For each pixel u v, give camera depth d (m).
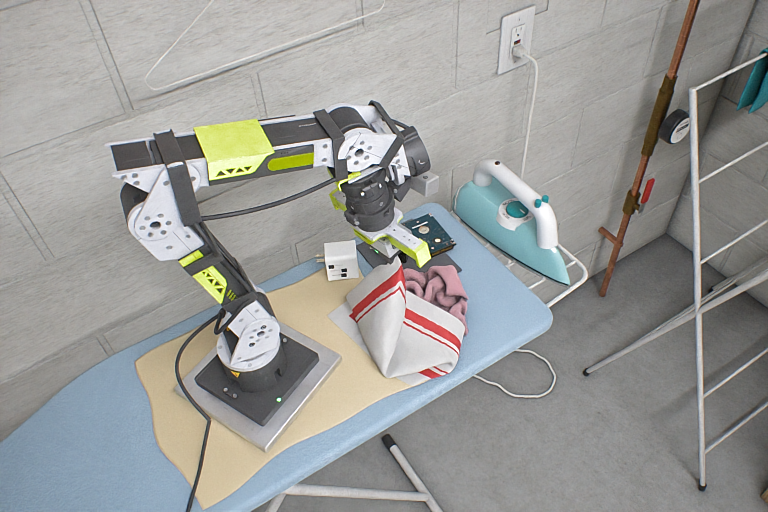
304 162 0.749
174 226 0.733
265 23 1.007
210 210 1.175
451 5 1.188
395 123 0.853
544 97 1.508
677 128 1.632
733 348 2.071
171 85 0.924
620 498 1.769
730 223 2.146
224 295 0.844
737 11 1.736
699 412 1.634
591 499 1.771
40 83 0.881
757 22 1.776
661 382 2.001
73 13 0.849
